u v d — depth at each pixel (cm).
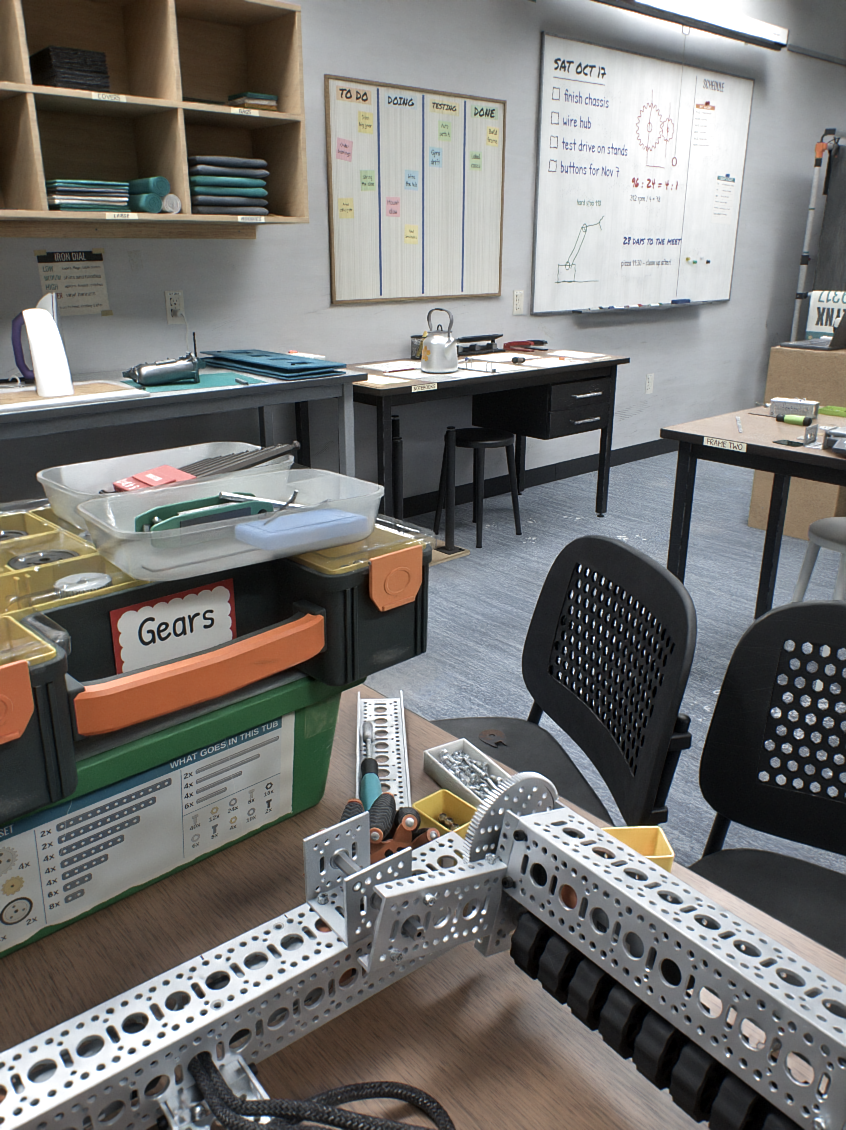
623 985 49.2
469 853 55.5
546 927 53.9
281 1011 51.5
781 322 601.4
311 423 369.2
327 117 336.4
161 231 305.2
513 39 388.0
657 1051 46.4
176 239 311.7
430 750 82.6
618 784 121.5
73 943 62.6
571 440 485.0
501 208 406.2
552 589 143.0
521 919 54.4
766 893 108.6
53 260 286.7
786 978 45.9
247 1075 48.7
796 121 551.2
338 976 52.8
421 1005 57.5
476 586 333.8
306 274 349.7
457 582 337.8
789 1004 41.2
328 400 371.9
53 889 61.7
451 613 309.2
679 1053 47.4
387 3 342.8
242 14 289.3
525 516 420.6
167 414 262.0
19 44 237.2
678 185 487.9
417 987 58.9
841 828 111.2
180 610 64.5
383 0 341.4
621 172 454.4
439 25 361.0
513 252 420.5
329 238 351.8
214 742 66.7
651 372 517.8
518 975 59.8
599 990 51.0
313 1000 57.9
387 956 50.4
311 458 373.7
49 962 60.9
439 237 387.2
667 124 468.7
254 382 279.6
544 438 379.3
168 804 66.0
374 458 396.4
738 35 467.1
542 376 366.5
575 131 425.3
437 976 59.8
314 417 369.4
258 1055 50.5
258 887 68.1
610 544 132.0
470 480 440.6
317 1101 46.9
